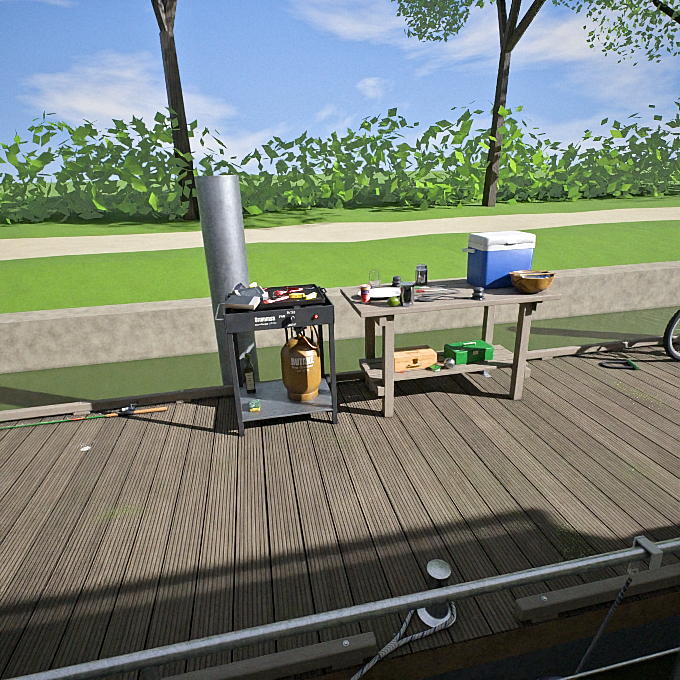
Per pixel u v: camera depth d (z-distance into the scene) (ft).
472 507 6.716
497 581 2.673
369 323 10.024
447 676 4.966
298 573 5.691
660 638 5.584
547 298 8.924
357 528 6.387
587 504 6.700
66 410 9.713
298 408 9.034
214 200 9.127
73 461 8.161
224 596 5.409
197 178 9.091
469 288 9.640
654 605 5.312
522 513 6.565
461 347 9.981
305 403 9.225
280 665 4.376
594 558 2.807
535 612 4.896
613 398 9.761
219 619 5.127
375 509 6.740
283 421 9.275
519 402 9.724
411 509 6.716
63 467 7.996
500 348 10.657
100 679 4.545
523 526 6.324
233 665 4.383
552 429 8.669
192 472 7.741
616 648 5.460
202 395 10.234
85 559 6.011
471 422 9.006
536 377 10.874
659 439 8.238
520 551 5.910
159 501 7.062
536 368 11.370
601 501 6.751
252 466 7.849
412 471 7.577
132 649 4.828
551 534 6.169
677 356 11.357
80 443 8.725
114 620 5.156
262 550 6.062
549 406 9.518
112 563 5.934
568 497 6.856
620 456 7.790
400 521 6.490
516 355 9.527
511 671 5.179
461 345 10.097
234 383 8.365
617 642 5.420
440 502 6.840
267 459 8.032
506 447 8.151
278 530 6.399
